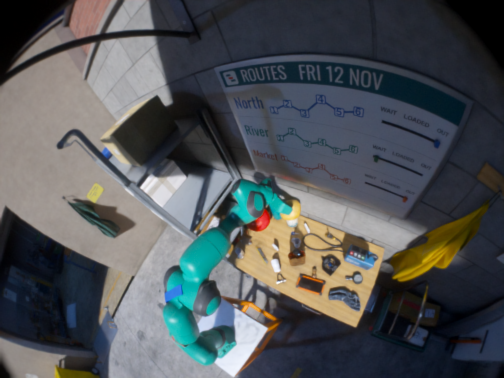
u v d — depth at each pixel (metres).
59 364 0.859
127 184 0.543
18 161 0.476
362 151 0.487
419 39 0.103
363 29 0.174
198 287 0.463
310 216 1.104
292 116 0.530
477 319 0.415
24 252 2.255
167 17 0.277
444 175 0.327
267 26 0.274
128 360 1.618
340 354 1.233
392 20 0.107
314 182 0.778
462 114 0.152
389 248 0.854
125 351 1.704
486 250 0.292
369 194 0.625
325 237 1.023
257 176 1.039
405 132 0.329
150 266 2.345
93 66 0.597
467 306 0.610
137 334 1.825
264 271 1.026
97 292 2.416
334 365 1.191
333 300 0.833
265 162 0.852
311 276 0.935
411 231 0.628
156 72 0.581
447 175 0.317
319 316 1.495
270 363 1.369
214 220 1.396
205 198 1.090
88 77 0.750
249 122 0.659
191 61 0.476
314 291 0.876
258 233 1.163
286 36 0.287
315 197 0.899
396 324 1.076
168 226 2.629
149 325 1.866
